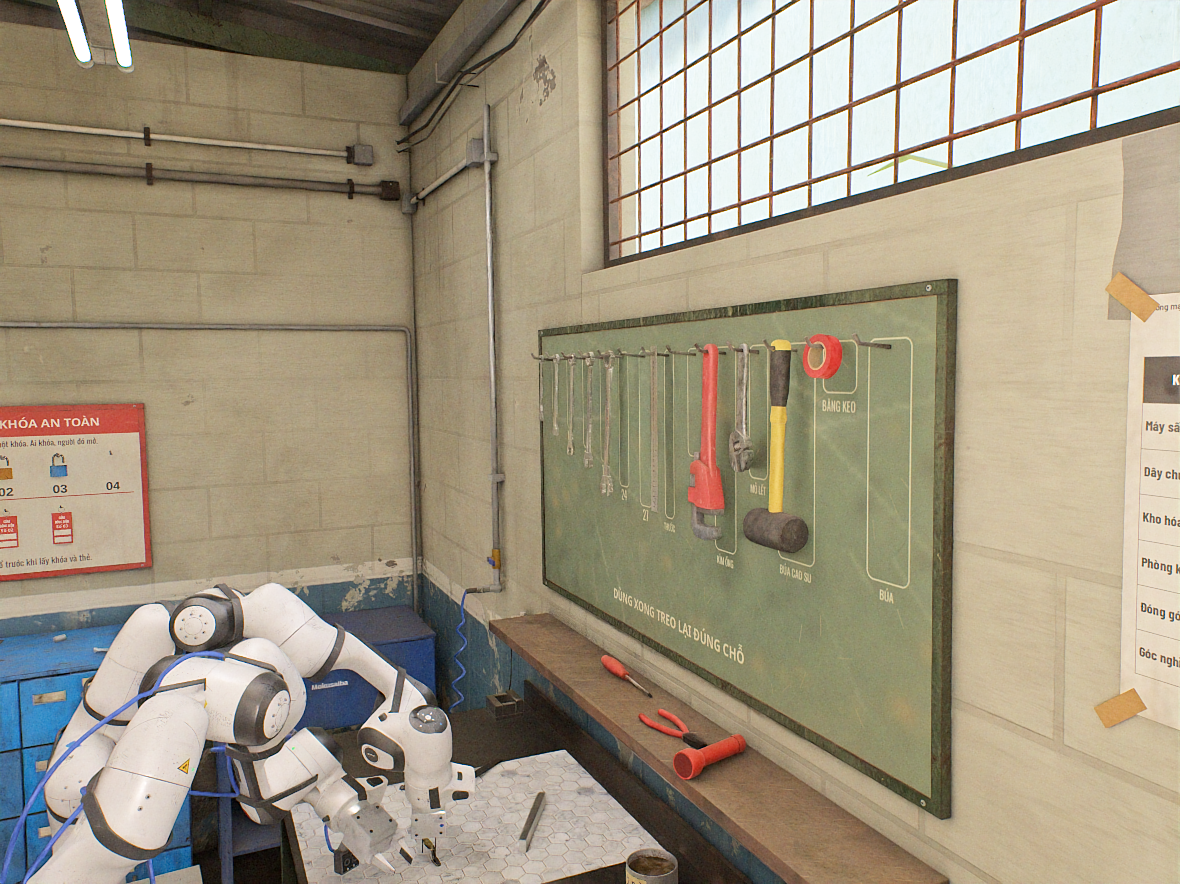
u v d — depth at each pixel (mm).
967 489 1113
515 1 2424
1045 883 1041
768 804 1365
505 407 2702
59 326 3180
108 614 3316
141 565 3332
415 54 3772
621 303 1959
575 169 2153
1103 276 941
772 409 1377
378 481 3681
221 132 3365
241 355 3440
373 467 3669
